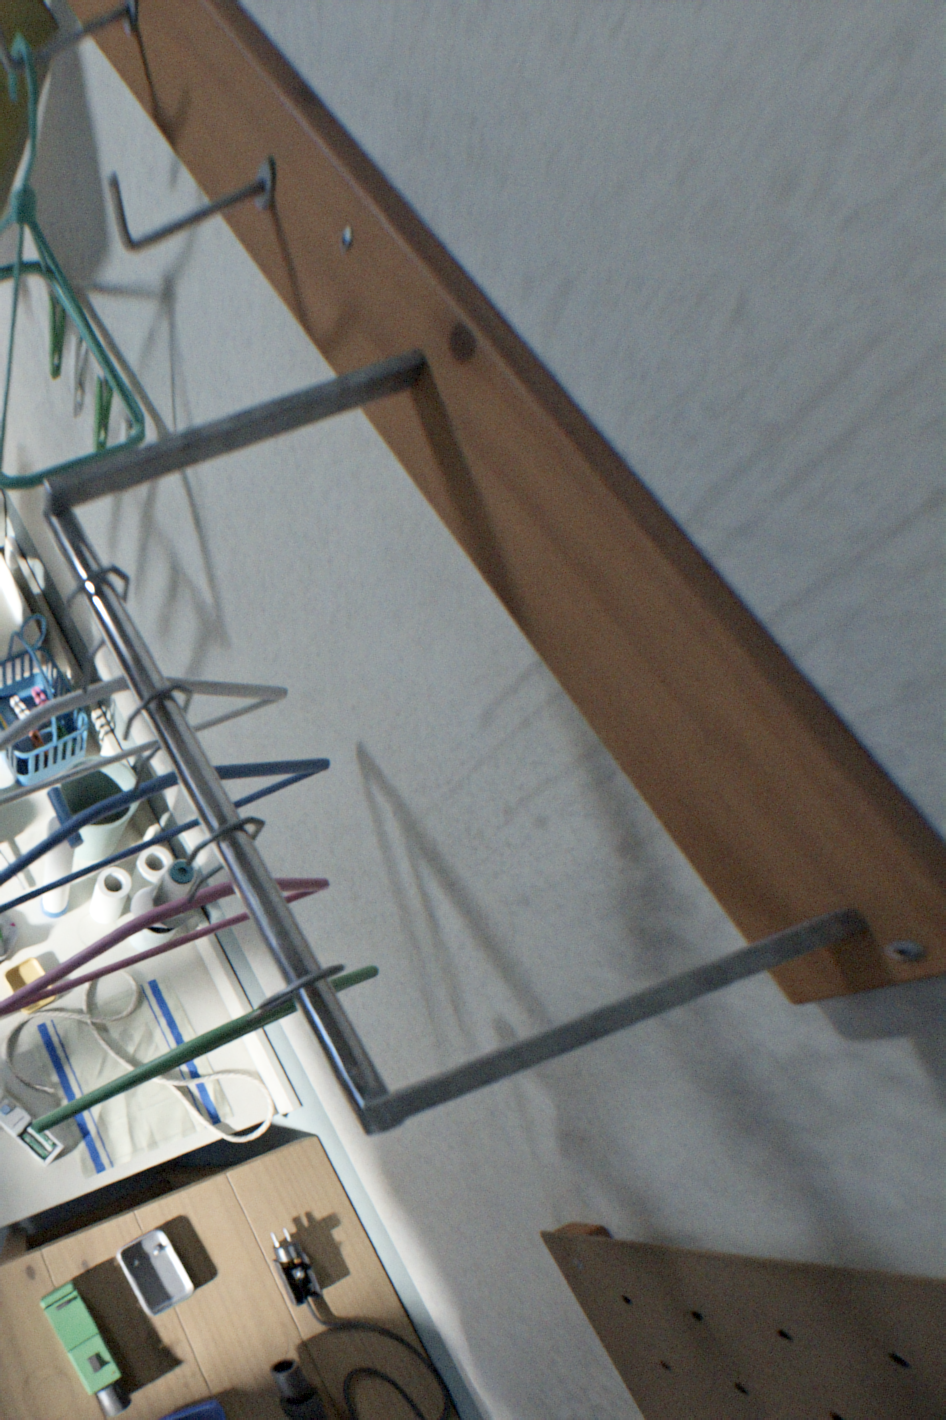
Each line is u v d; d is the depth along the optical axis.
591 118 0.283
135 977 1.009
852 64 0.219
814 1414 0.373
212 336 0.539
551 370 0.329
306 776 0.525
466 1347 0.739
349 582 0.498
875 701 0.267
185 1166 1.611
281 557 0.557
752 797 0.301
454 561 0.414
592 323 0.307
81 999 1.005
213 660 0.712
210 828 0.326
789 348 0.254
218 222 0.490
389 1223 0.801
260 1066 0.952
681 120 0.259
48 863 0.874
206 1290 0.853
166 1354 0.837
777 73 0.234
